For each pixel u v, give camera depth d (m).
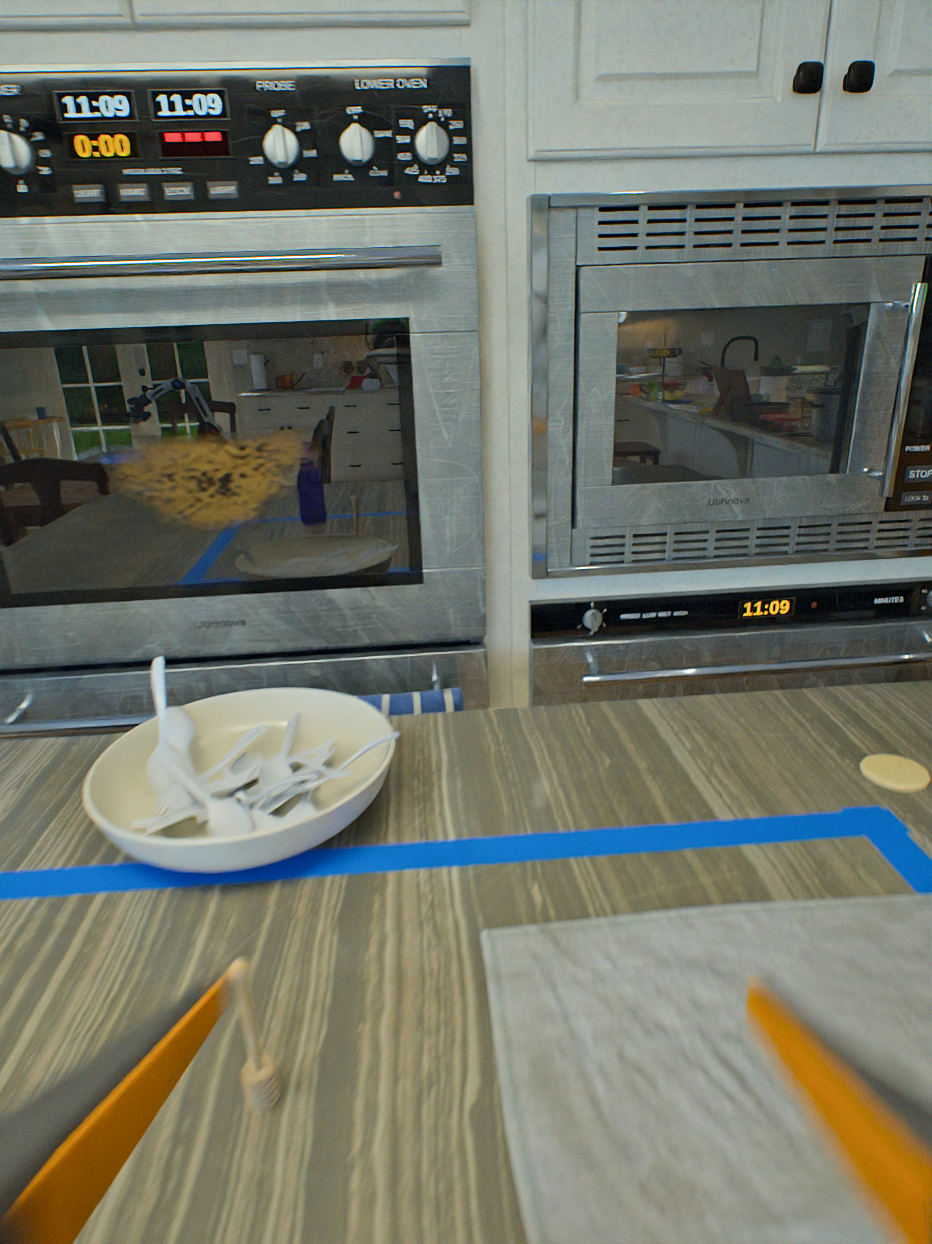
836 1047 0.109
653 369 1.039
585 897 0.648
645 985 0.558
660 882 0.662
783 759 0.840
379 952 0.599
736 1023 0.525
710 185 0.985
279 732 0.882
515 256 0.996
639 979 0.563
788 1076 0.116
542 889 0.659
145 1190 0.437
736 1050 0.506
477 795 0.795
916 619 1.198
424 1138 0.459
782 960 0.575
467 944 0.603
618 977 0.566
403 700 1.078
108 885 0.683
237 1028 0.537
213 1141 0.462
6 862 0.719
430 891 0.662
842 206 0.990
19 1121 0.090
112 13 0.856
